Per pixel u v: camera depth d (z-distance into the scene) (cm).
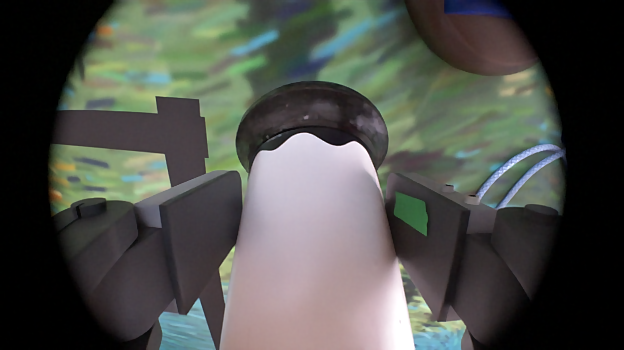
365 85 12.3
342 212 5.5
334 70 11.9
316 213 5.3
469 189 15.7
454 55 10.2
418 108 12.9
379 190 7.1
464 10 7.9
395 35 11.0
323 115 7.4
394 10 10.4
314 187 5.8
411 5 9.7
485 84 12.1
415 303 23.1
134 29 10.6
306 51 11.4
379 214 6.1
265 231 5.4
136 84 12.0
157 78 11.9
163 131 13.5
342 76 12.1
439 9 8.9
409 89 12.4
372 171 7.3
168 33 10.8
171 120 13.1
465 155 14.4
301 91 7.4
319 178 6.0
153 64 11.6
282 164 6.6
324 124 7.3
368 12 10.5
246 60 11.6
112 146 13.9
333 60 11.7
